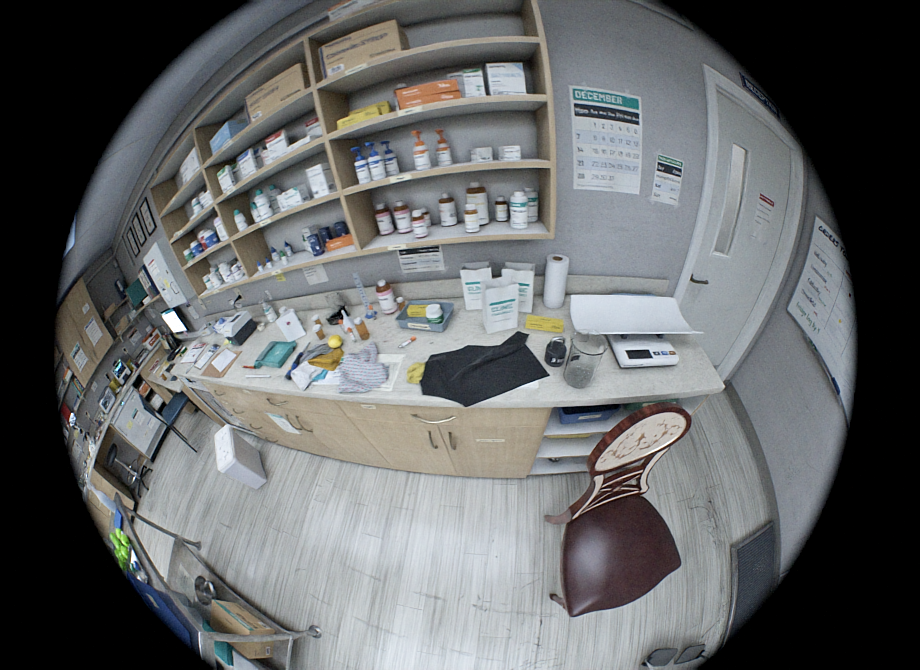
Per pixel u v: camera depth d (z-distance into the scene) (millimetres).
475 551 1084
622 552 587
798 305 566
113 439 991
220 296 1393
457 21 378
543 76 416
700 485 990
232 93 377
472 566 1022
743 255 780
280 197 804
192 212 896
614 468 633
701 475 1033
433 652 650
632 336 790
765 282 801
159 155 532
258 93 418
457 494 1349
